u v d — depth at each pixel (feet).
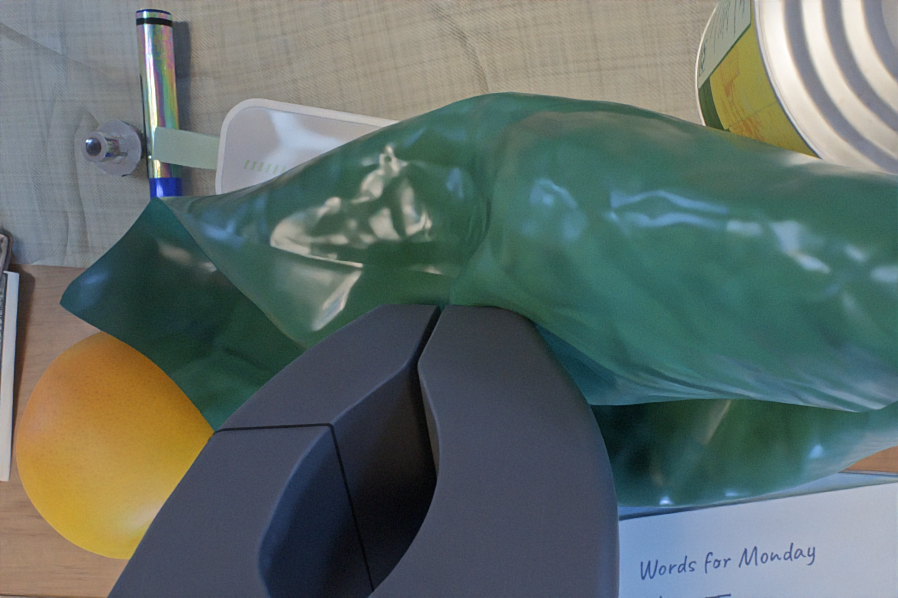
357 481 0.417
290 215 0.560
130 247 0.758
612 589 0.292
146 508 0.647
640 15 0.719
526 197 0.424
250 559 0.316
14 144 0.883
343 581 0.423
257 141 0.697
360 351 0.447
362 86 0.784
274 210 0.565
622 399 0.505
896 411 0.442
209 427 0.683
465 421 0.375
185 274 0.762
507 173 0.446
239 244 0.571
